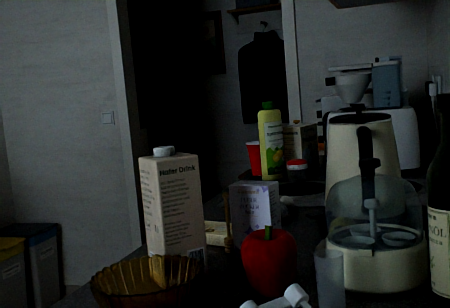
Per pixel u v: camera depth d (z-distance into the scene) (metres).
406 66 2.496
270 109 1.600
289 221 1.116
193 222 0.808
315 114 2.661
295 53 2.636
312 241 0.982
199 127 4.765
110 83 3.007
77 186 3.170
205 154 4.782
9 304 2.801
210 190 4.644
